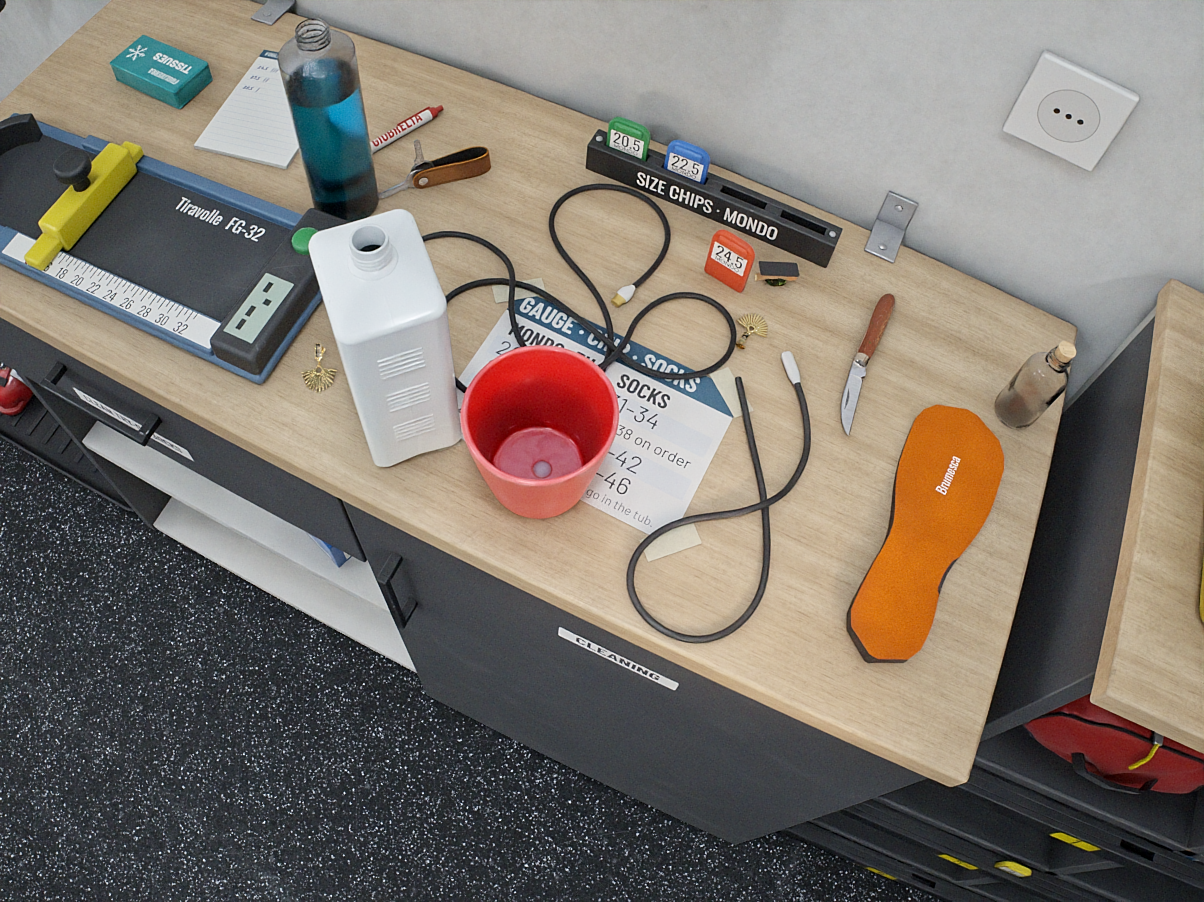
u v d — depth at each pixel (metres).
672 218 0.841
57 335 0.740
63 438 1.661
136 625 1.521
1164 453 0.644
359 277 0.556
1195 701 0.558
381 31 0.940
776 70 0.776
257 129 0.853
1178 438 0.652
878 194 0.839
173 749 1.434
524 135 0.876
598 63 0.858
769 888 1.412
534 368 0.668
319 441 0.714
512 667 0.981
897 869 1.348
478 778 1.460
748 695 0.673
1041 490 0.743
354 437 0.718
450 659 1.095
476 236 0.809
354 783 1.439
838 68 0.746
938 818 1.088
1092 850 0.847
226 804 1.403
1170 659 0.570
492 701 1.201
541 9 0.830
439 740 1.483
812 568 0.697
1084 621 0.659
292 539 1.180
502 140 0.871
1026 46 0.647
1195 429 0.657
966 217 0.811
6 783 1.374
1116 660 0.568
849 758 0.732
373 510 0.707
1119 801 0.827
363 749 1.465
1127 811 0.823
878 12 0.684
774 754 0.818
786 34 0.741
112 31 0.920
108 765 1.409
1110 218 0.734
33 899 1.296
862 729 0.644
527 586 0.688
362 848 1.394
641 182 0.843
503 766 1.472
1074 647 0.657
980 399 0.779
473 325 0.773
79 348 0.736
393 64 0.912
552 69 0.889
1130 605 0.587
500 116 0.886
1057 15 0.613
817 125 0.806
